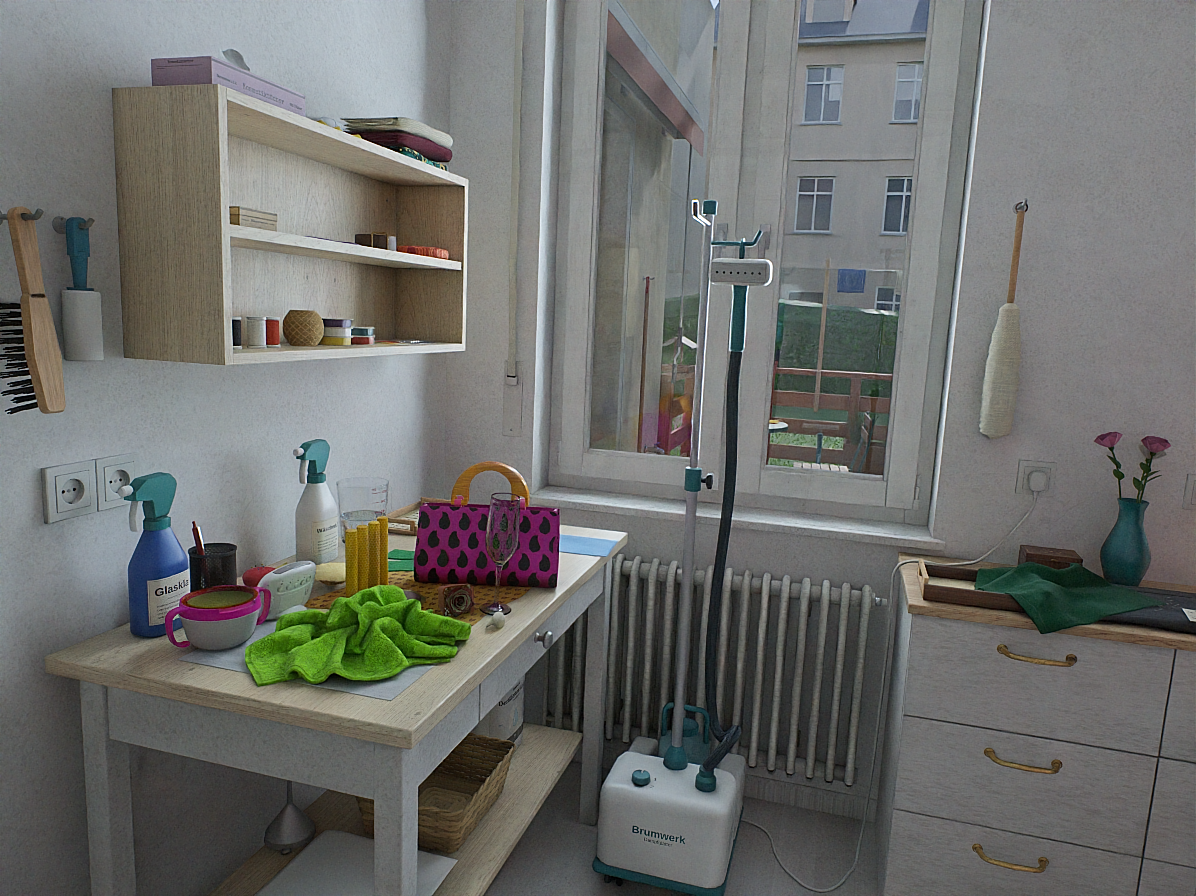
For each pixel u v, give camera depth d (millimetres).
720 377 2305
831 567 2179
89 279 1270
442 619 1306
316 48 1736
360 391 2003
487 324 2361
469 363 2394
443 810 1614
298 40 1680
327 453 1735
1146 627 1635
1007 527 2044
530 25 2210
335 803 1800
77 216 1241
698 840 1804
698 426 1835
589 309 2391
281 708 1121
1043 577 1780
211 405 1537
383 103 1991
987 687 1702
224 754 1210
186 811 1565
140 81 1327
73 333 1207
